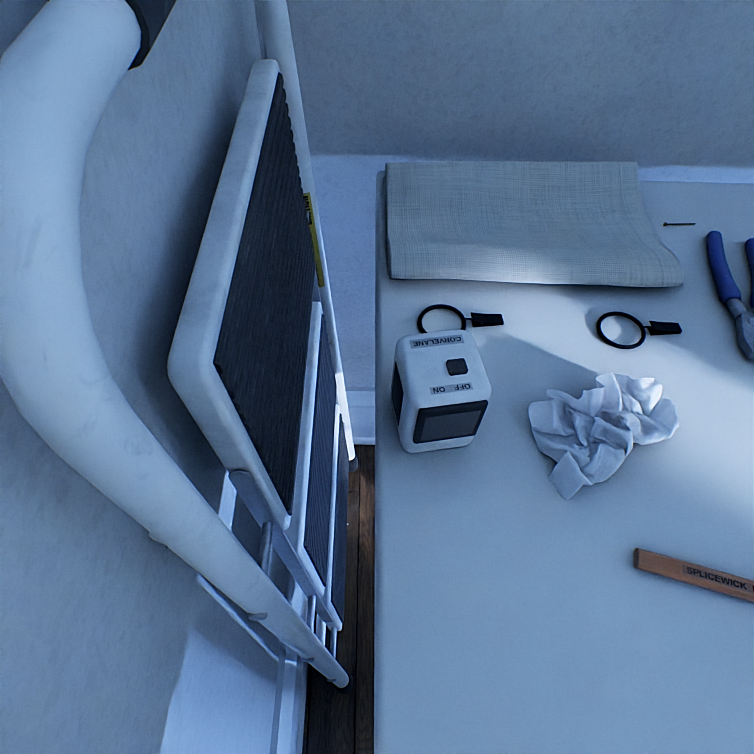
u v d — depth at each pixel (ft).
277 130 1.319
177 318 1.070
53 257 0.431
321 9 1.736
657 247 1.785
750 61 1.872
